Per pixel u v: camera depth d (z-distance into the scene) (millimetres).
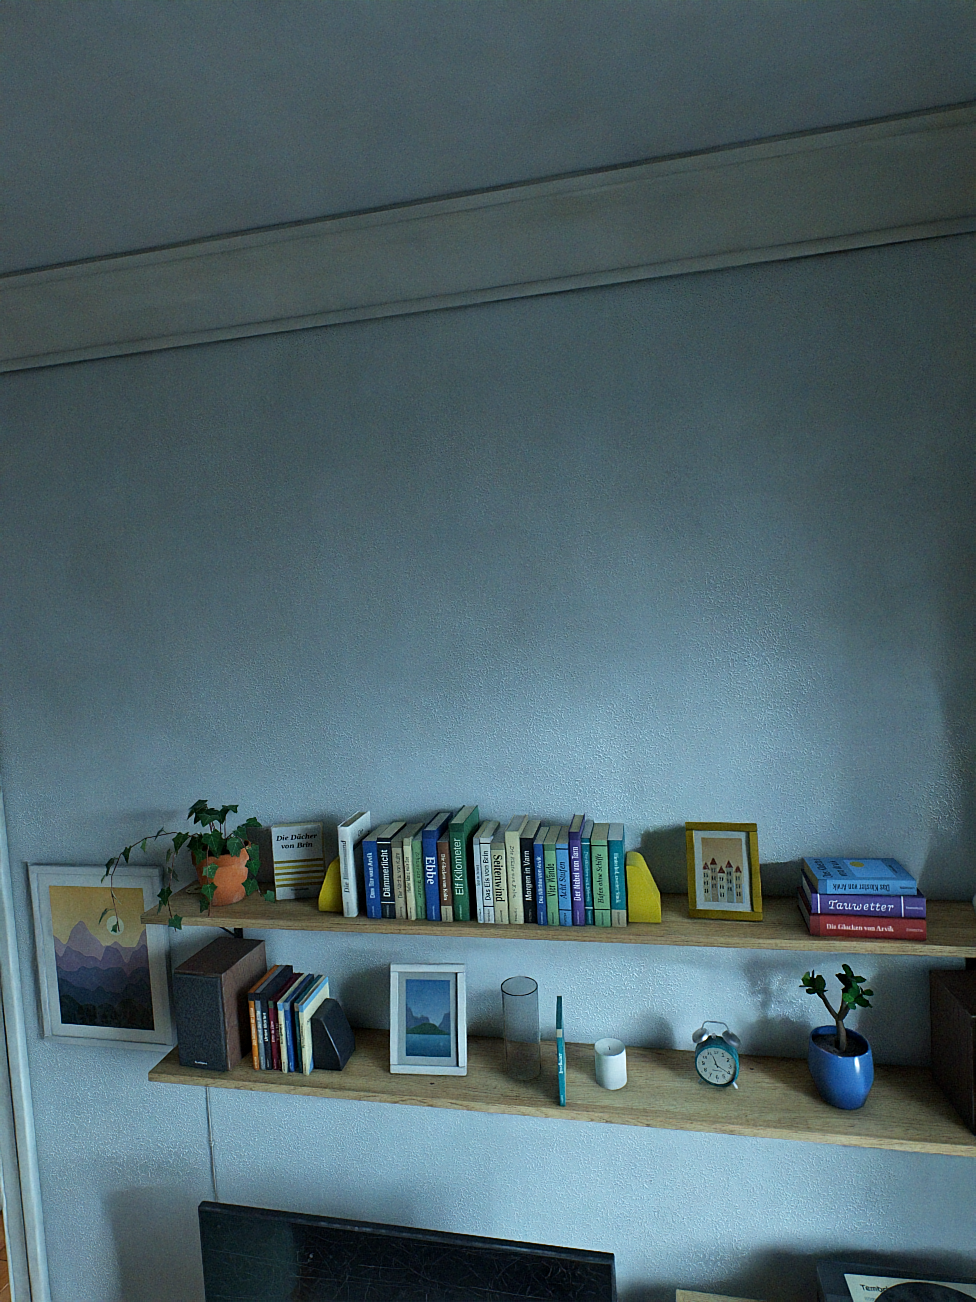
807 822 1638
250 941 1895
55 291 1823
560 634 1725
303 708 1873
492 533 1742
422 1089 1640
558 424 1694
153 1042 2012
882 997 1630
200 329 1848
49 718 2033
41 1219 2146
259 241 1652
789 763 1638
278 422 1836
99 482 1952
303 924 1668
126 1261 2099
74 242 1638
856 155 1437
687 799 1689
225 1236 1686
